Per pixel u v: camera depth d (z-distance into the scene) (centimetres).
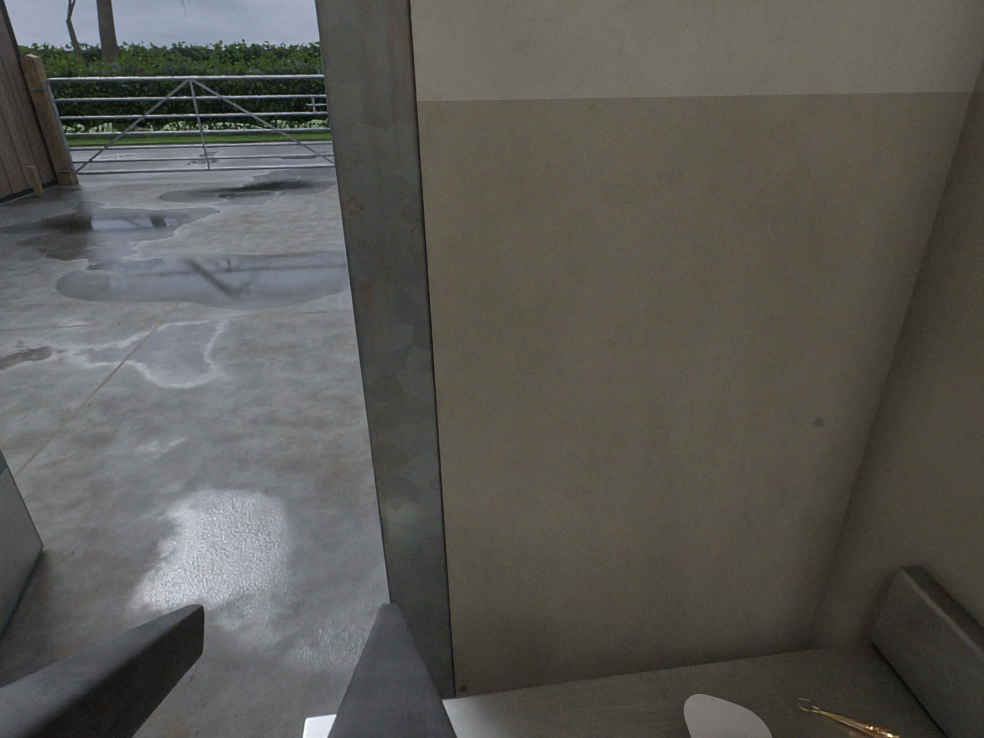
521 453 46.1
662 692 44.9
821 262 42.5
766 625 58.8
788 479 50.9
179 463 223.1
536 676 57.5
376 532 189.6
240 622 159.6
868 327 45.4
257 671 146.8
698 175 38.6
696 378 45.3
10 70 663.4
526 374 43.2
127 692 11.9
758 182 39.3
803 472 50.8
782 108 37.5
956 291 40.8
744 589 56.1
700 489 50.1
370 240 37.6
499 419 44.5
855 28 36.0
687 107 36.7
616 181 38.1
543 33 33.9
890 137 39.2
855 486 52.0
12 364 297.7
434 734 9.2
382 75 33.7
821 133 38.5
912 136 39.4
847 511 53.3
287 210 598.9
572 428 45.7
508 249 39.0
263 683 143.9
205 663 148.8
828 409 48.2
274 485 211.0
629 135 36.9
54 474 217.8
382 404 42.7
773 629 59.2
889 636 46.4
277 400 263.8
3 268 437.4
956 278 40.8
